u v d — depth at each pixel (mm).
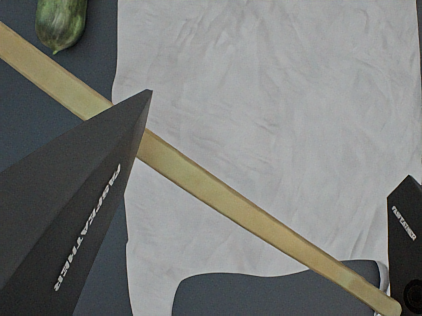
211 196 68
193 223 305
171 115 278
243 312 325
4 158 299
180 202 304
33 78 70
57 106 296
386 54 294
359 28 292
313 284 324
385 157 303
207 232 304
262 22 277
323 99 300
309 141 303
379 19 288
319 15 290
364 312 333
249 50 279
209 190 68
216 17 280
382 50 293
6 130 296
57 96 69
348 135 303
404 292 58
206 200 68
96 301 319
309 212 302
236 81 279
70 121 298
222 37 275
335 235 315
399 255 63
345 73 298
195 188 68
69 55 291
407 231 63
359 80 296
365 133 304
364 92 294
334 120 302
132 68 287
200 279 319
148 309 307
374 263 325
